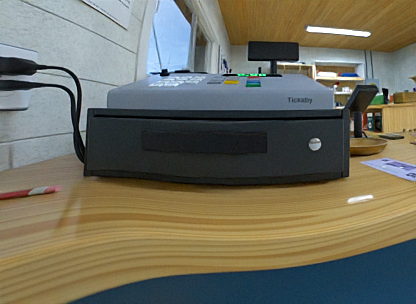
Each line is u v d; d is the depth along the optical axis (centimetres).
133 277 13.0
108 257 12.9
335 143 28.5
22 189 22.1
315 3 265.0
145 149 22.1
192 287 14.8
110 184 22.7
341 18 310.0
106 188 21.4
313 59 456.4
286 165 27.2
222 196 23.8
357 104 72.6
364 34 363.3
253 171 26.4
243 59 433.4
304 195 24.6
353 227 16.3
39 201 18.8
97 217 15.4
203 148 23.3
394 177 27.9
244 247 14.6
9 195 20.0
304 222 17.6
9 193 20.2
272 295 15.8
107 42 50.8
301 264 15.2
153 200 19.9
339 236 15.9
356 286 17.1
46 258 12.4
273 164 26.9
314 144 27.8
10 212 17.5
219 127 26.4
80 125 41.4
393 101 216.8
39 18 33.8
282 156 27.2
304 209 20.5
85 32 42.4
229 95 30.9
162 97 29.3
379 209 18.5
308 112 29.6
